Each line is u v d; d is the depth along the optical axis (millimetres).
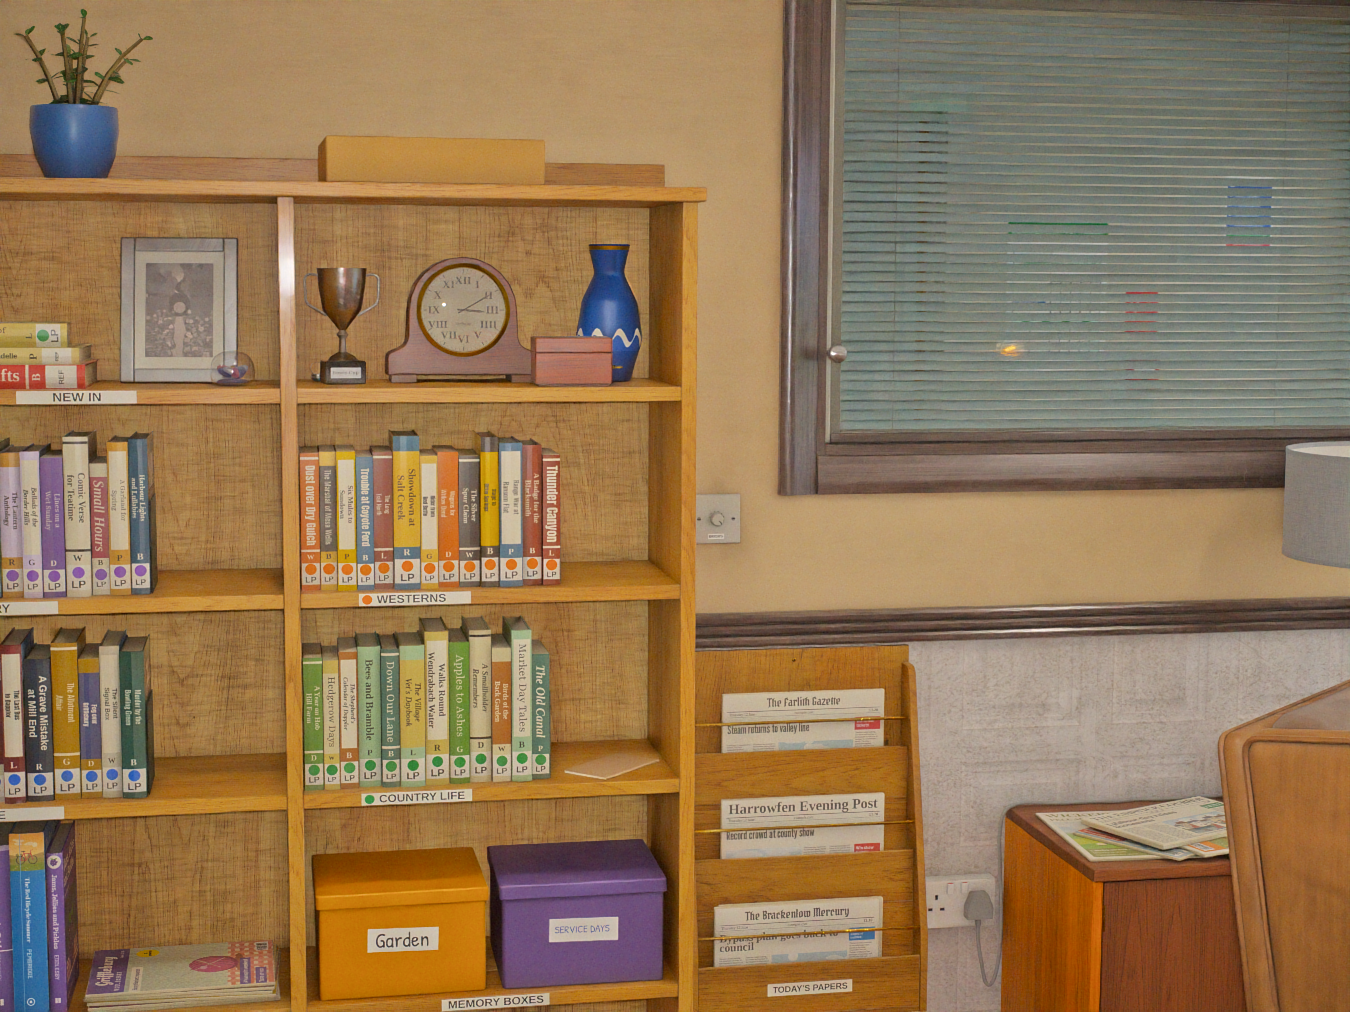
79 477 2974
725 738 3472
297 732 3051
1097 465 3578
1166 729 3679
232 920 3359
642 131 3375
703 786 3460
